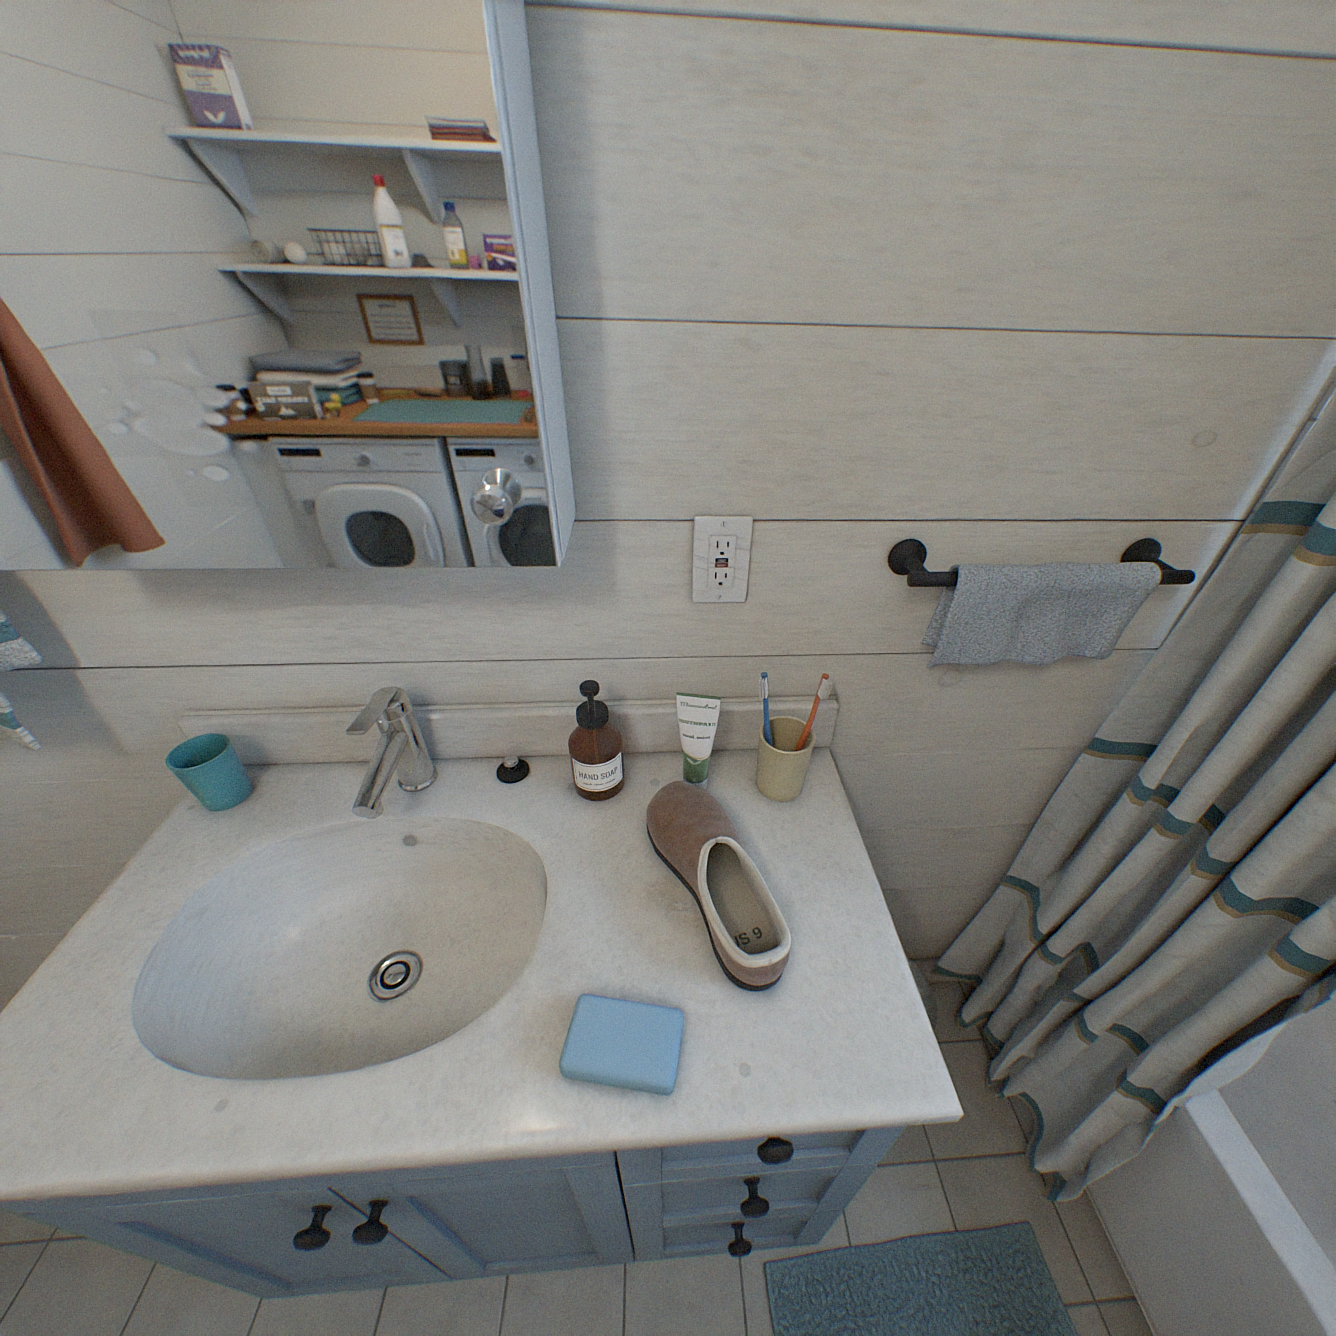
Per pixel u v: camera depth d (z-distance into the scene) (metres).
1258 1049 0.684
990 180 0.498
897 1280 0.985
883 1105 0.507
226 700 0.766
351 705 0.786
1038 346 0.579
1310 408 0.638
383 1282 0.875
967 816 1.038
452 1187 0.602
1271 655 0.677
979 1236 1.037
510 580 0.692
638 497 0.641
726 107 0.458
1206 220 0.527
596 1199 0.674
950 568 0.670
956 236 0.520
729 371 0.572
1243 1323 0.777
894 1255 1.013
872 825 1.033
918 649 0.801
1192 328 0.581
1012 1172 1.114
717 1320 0.948
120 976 0.576
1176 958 0.756
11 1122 0.479
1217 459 0.665
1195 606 0.736
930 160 0.487
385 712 0.698
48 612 0.672
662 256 0.513
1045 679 0.853
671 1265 0.998
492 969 0.723
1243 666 0.685
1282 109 0.484
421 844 0.777
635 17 0.426
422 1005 0.689
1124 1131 0.877
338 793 0.773
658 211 0.494
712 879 0.670
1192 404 0.625
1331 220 0.534
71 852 0.919
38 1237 1.003
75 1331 0.919
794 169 0.484
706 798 0.719
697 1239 0.896
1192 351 0.593
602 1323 0.942
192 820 0.731
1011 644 0.711
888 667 0.817
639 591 0.714
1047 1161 1.011
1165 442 0.649
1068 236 0.527
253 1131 0.479
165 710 0.768
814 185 0.491
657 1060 0.505
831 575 0.721
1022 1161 1.128
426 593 0.694
